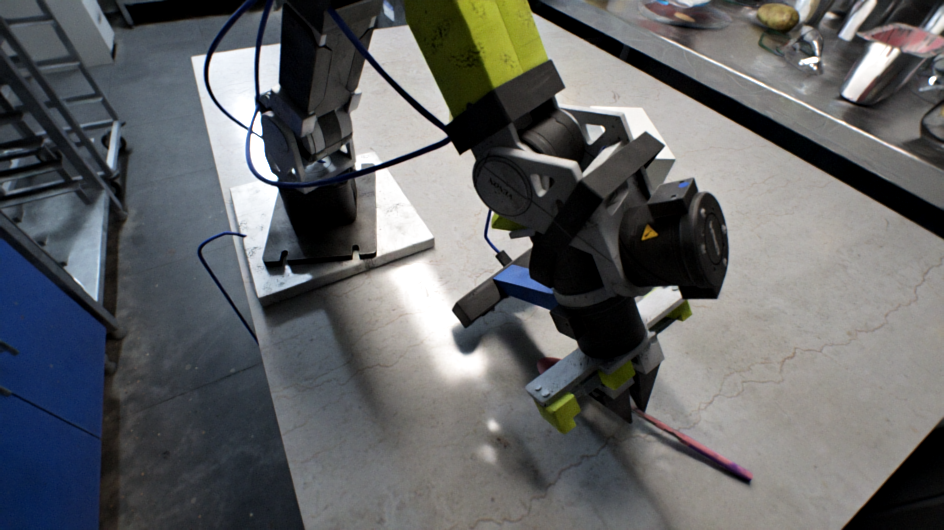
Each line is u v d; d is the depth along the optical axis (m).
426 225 0.528
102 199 1.529
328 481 0.323
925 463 0.647
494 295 0.402
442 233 0.520
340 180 0.271
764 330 0.439
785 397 0.387
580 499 0.322
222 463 1.079
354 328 0.420
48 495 0.763
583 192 0.213
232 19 0.298
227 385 1.225
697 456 0.348
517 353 0.408
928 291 0.488
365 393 0.374
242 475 1.062
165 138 2.101
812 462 0.348
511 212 0.256
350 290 0.452
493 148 0.241
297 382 0.378
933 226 1.029
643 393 0.344
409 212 0.519
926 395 0.394
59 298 1.021
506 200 0.252
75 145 1.452
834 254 0.525
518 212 0.255
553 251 0.276
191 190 1.828
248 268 0.467
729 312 0.454
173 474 1.055
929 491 0.560
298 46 0.298
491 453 0.343
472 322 0.396
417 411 0.364
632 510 0.318
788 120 0.704
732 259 0.511
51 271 1.057
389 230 0.495
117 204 1.634
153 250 1.577
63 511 0.783
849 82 0.686
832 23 1.007
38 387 0.841
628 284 0.251
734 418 0.372
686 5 0.858
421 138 0.668
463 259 0.491
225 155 0.614
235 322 1.375
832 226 0.563
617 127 0.257
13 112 1.219
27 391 0.808
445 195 0.571
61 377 0.922
